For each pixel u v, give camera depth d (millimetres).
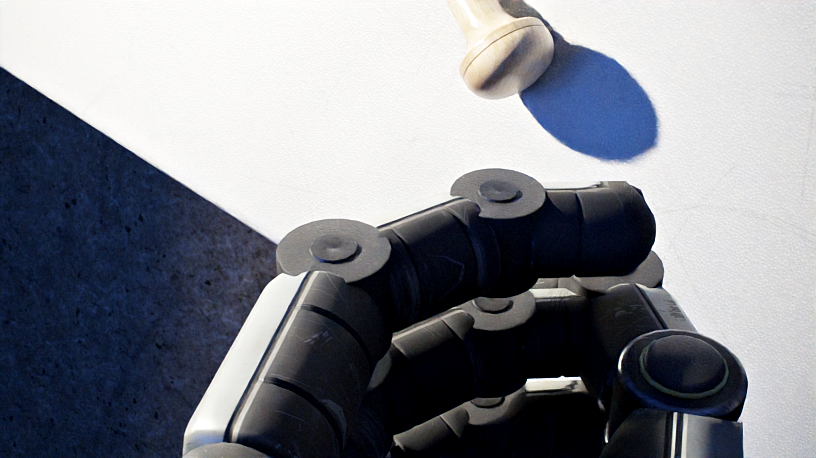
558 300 242
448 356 229
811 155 383
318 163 490
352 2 466
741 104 393
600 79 418
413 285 207
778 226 394
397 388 222
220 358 1357
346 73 474
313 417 169
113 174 1392
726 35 391
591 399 258
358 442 206
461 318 235
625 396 213
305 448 164
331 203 490
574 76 423
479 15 409
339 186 486
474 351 232
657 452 195
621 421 218
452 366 229
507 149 443
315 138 488
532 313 238
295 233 209
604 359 229
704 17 393
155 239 1376
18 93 1458
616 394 218
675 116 406
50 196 1460
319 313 188
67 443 1539
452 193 224
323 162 488
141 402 1444
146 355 1422
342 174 484
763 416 409
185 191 1336
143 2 524
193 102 519
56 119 1428
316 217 496
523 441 255
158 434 1439
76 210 1439
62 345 1503
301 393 172
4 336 1567
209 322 1355
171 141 530
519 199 222
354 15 467
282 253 203
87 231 1436
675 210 413
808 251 390
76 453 1533
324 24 475
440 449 245
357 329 190
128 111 541
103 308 1447
